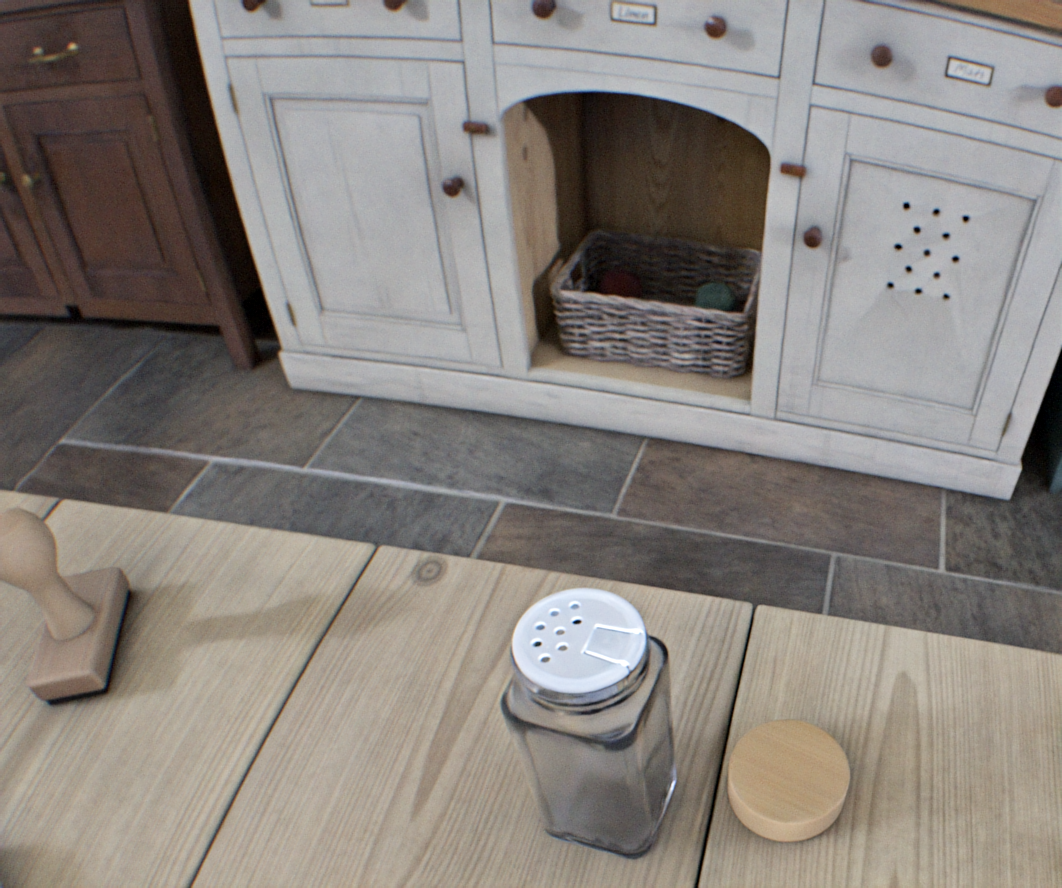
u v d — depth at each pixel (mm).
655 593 386
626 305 1467
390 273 1339
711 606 387
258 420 1441
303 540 363
